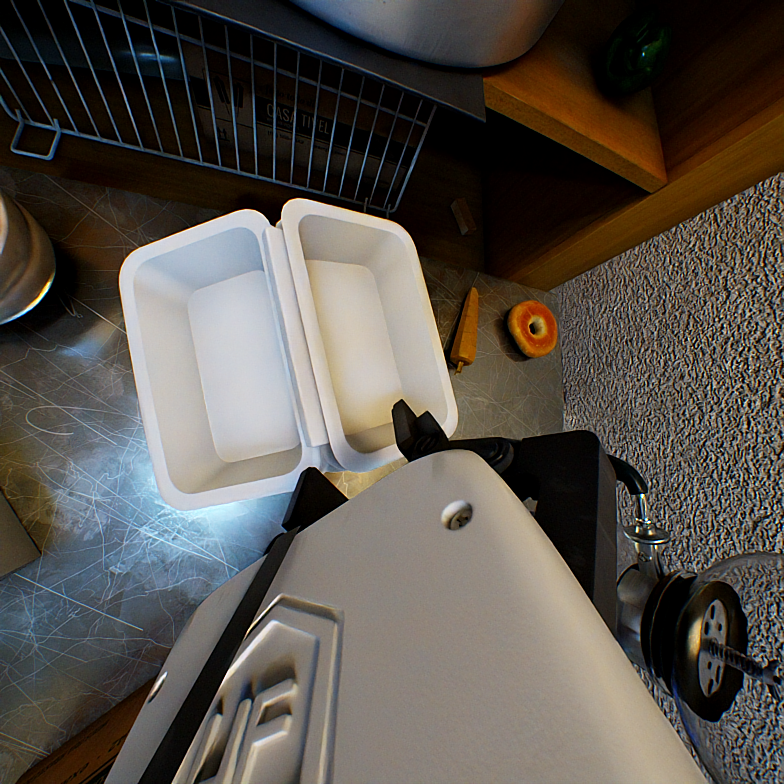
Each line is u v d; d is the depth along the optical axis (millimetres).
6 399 245
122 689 248
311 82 423
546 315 435
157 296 257
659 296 426
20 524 237
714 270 364
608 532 54
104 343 275
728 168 311
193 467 253
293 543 71
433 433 100
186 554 278
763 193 322
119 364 278
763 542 303
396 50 209
